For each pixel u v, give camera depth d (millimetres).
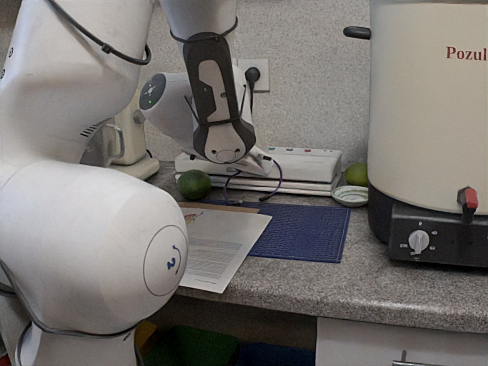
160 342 1351
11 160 363
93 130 421
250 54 1260
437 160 723
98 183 324
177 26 636
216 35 633
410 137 746
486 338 687
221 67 661
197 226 974
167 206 333
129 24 364
